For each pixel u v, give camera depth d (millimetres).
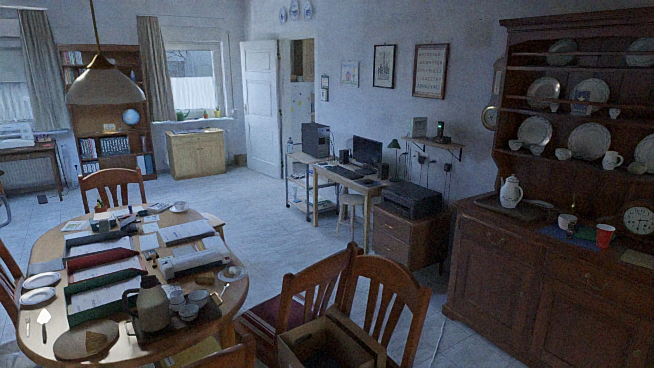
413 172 3670
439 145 3080
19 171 5325
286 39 5411
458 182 3238
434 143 3152
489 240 2439
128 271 1934
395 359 2476
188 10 6027
